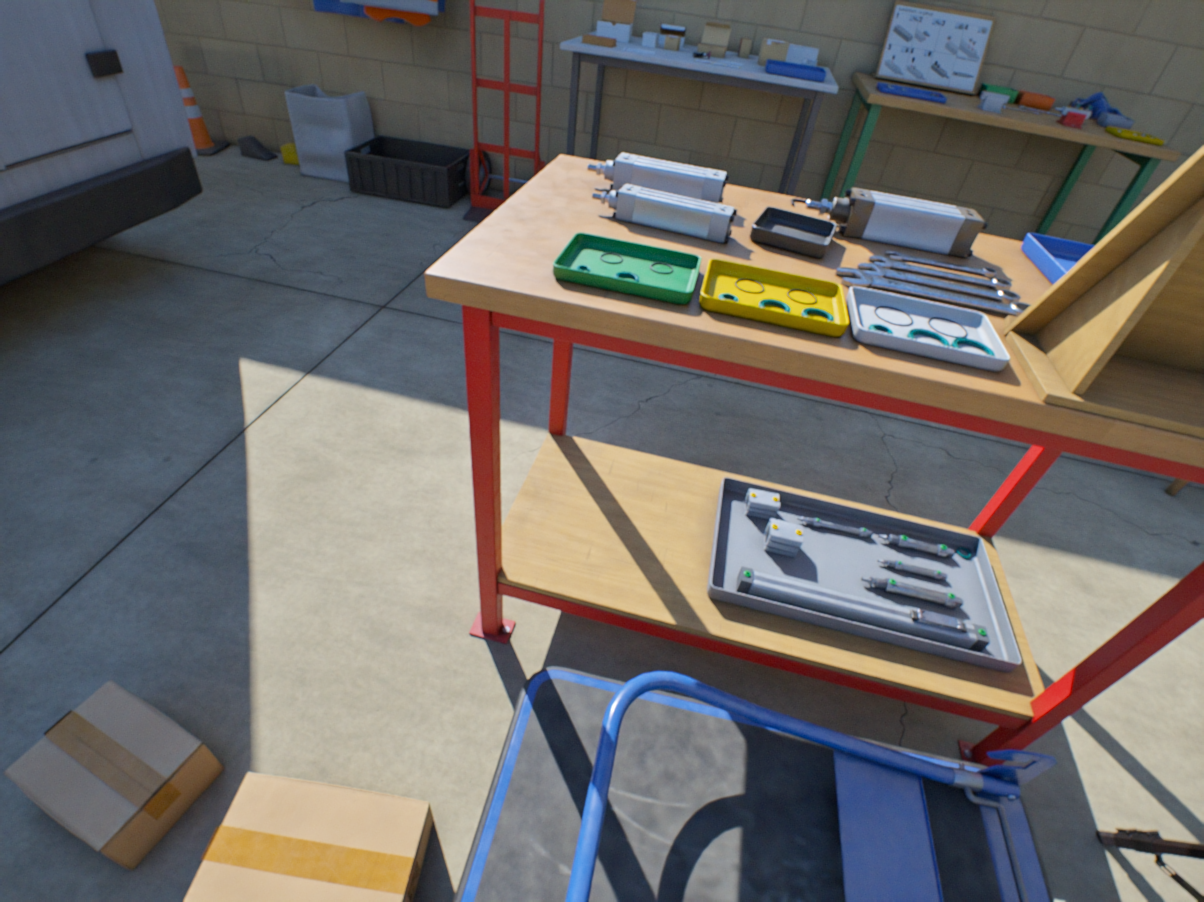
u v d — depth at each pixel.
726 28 2.589
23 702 1.108
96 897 0.902
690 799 0.939
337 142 3.252
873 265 0.874
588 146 3.255
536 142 2.998
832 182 3.007
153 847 0.961
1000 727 1.158
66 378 1.846
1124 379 0.682
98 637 1.225
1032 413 0.652
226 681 1.188
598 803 0.771
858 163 2.467
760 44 2.773
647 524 1.339
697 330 0.688
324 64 3.296
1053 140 2.724
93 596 1.294
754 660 1.162
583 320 0.715
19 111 1.675
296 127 3.247
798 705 1.277
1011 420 0.663
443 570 1.450
